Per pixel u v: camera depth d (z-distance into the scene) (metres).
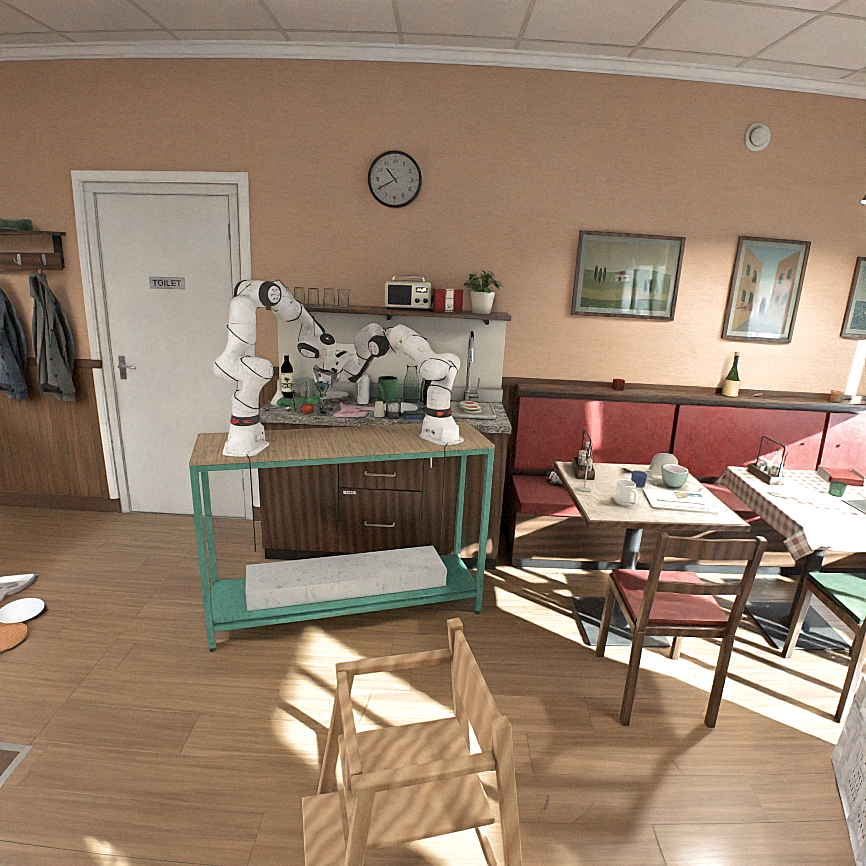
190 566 3.124
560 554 3.220
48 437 3.553
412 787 1.262
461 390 3.392
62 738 1.951
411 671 2.416
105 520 3.584
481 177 3.075
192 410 3.504
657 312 3.266
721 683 2.102
